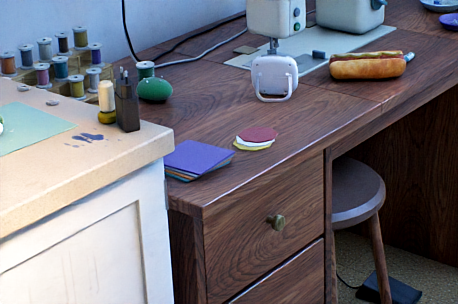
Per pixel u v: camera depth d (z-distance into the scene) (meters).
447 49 2.156
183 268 1.646
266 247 1.771
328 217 1.907
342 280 2.714
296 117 1.852
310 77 2.037
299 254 1.864
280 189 1.762
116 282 1.451
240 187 1.613
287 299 1.867
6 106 1.519
